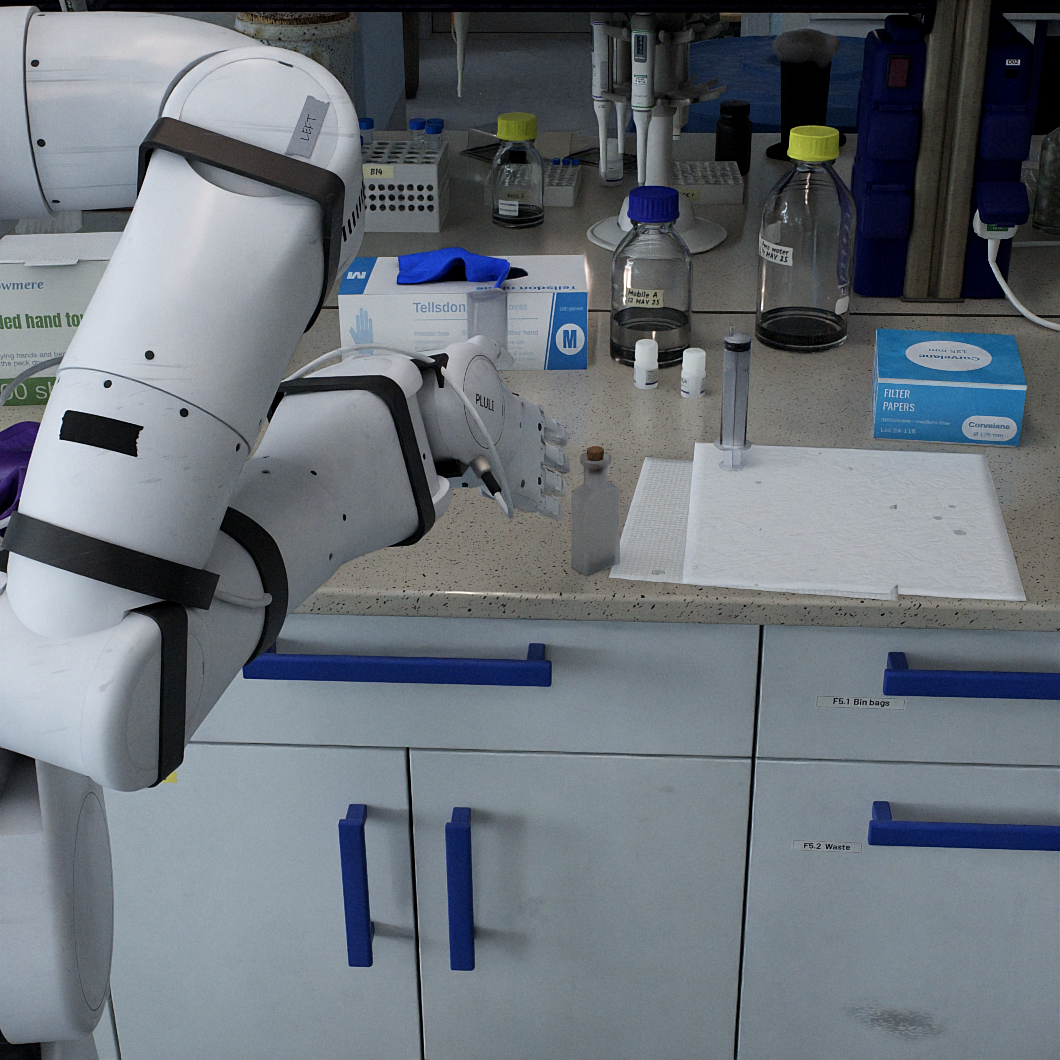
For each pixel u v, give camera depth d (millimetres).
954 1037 1576
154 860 1541
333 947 1574
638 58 2017
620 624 1398
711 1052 1603
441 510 1018
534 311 1751
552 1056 1618
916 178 1901
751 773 1490
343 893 1494
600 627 1400
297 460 919
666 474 1542
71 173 810
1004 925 1513
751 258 2115
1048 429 1628
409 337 1763
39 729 733
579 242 2182
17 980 915
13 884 901
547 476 1257
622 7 1823
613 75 2154
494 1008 1595
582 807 1484
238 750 1480
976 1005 1557
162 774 767
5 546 743
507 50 7887
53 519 729
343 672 1388
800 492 1504
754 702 1424
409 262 1816
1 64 788
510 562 1394
